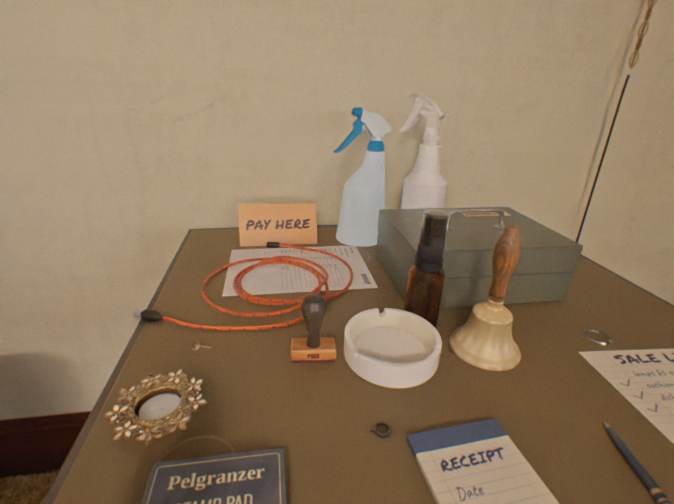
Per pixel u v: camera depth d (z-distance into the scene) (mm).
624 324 508
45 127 695
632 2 767
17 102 672
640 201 978
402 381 381
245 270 613
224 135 750
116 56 667
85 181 745
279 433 334
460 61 762
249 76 713
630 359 440
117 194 765
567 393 389
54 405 955
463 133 826
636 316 528
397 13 708
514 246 385
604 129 876
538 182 907
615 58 810
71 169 732
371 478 299
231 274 605
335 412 358
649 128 893
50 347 885
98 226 785
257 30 684
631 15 778
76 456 309
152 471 285
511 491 285
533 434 341
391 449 323
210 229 788
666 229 1031
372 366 382
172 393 356
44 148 709
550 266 530
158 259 836
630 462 312
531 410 367
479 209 564
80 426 973
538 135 856
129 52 667
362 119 658
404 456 317
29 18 625
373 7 698
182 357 422
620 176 937
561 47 782
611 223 993
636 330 496
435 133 655
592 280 625
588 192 941
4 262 786
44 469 1015
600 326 502
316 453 317
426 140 664
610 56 806
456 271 507
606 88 835
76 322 869
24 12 621
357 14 699
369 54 730
